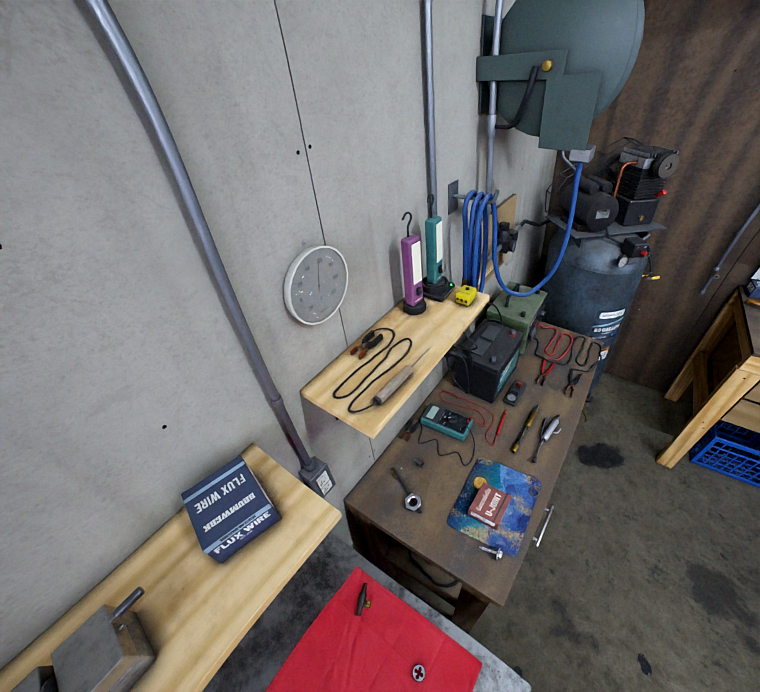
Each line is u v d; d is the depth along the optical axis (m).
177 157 0.361
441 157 0.869
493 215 0.996
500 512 0.929
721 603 1.399
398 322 0.867
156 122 0.334
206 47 0.364
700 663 1.277
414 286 0.840
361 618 0.791
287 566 0.471
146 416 0.455
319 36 0.471
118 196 0.346
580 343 1.494
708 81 1.356
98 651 0.362
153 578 0.465
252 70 0.413
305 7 0.439
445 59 0.737
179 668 0.388
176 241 0.416
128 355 0.410
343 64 0.523
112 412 0.413
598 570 1.524
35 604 0.415
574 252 1.570
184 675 0.383
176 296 0.441
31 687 0.352
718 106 1.377
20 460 0.351
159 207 0.385
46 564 0.407
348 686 0.695
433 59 0.703
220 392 0.554
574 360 1.418
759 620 1.363
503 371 1.236
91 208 0.330
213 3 0.357
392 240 0.818
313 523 0.521
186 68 0.356
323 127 0.541
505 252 1.340
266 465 0.607
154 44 0.328
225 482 0.519
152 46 0.328
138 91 0.316
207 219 0.441
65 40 0.286
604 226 1.450
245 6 0.382
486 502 0.956
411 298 0.860
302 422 0.764
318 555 0.922
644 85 1.462
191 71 0.360
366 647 0.745
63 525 0.406
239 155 0.444
